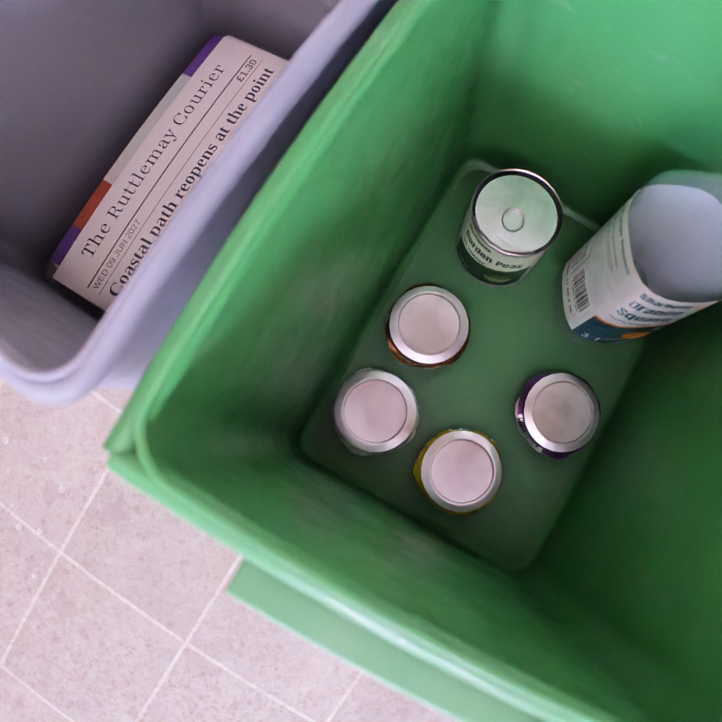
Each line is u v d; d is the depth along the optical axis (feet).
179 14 1.598
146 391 0.678
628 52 1.082
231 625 1.710
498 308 1.697
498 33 1.210
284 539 0.674
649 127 1.244
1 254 1.501
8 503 1.768
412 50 0.832
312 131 0.718
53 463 1.783
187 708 1.676
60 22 1.237
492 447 1.558
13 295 1.125
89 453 1.785
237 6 1.675
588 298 1.421
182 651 1.701
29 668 1.695
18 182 1.440
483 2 1.020
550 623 1.124
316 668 1.688
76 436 1.793
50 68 1.304
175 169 1.678
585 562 1.309
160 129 1.697
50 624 1.715
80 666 1.696
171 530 1.750
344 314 1.395
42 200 1.566
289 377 1.229
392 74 0.816
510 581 1.440
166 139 1.692
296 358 1.200
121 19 1.411
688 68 1.024
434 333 1.598
